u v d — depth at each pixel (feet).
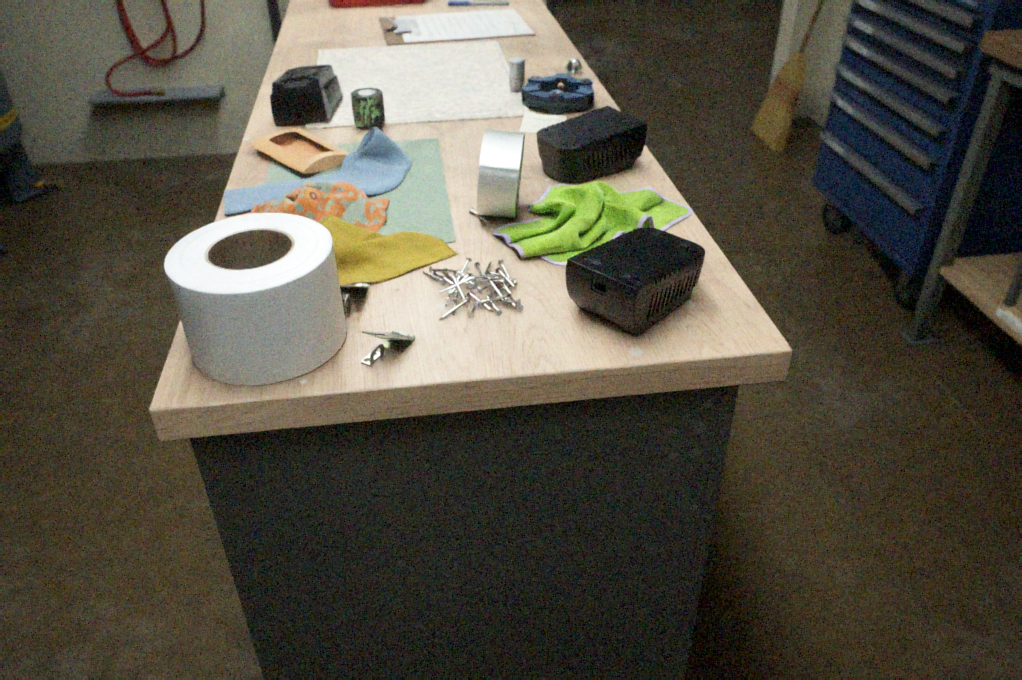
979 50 6.895
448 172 3.891
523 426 2.803
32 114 11.553
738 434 6.999
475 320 2.851
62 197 11.024
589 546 3.201
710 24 17.888
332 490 2.850
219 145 12.149
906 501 6.350
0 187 10.215
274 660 3.333
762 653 5.284
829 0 12.167
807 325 8.337
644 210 3.504
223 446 2.675
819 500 6.367
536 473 2.938
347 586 3.141
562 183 3.774
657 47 16.510
